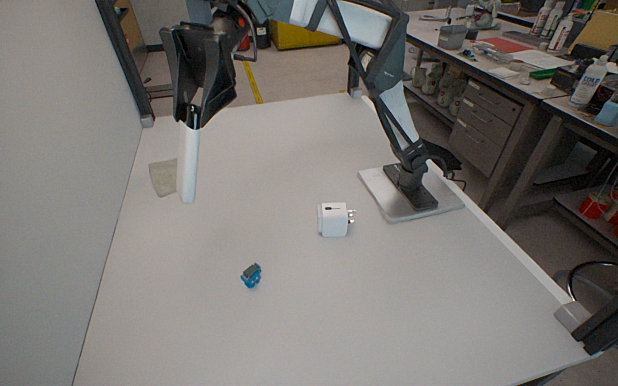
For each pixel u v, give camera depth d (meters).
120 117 0.986
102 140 0.823
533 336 0.568
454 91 2.720
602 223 1.616
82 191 0.675
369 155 1.026
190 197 0.445
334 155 1.030
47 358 0.480
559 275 1.454
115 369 0.541
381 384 0.514
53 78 0.646
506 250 0.718
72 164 0.656
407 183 0.835
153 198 0.885
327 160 1.009
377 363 0.539
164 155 1.053
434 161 2.397
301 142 1.097
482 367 0.530
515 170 1.805
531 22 2.382
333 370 0.532
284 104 1.336
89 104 0.788
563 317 0.577
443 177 0.933
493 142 1.705
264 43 4.725
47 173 0.567
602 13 1.642
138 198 0.886
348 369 0.533
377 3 0.503
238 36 0.479
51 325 0.502
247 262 0.708
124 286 0.667
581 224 1.661
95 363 0.549
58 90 0.657
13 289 0.441
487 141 1.743
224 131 1.169
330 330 0.585
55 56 0.670
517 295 0.631
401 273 0.677
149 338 0.581
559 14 1.934
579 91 1.259
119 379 0.529
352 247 0.734
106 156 0.829
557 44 1.790
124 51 1.060
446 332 0.577
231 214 0.828
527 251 1.737
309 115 1.253
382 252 0.721
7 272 0.436
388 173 0.908
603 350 0.540
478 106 1.760
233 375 0.529
